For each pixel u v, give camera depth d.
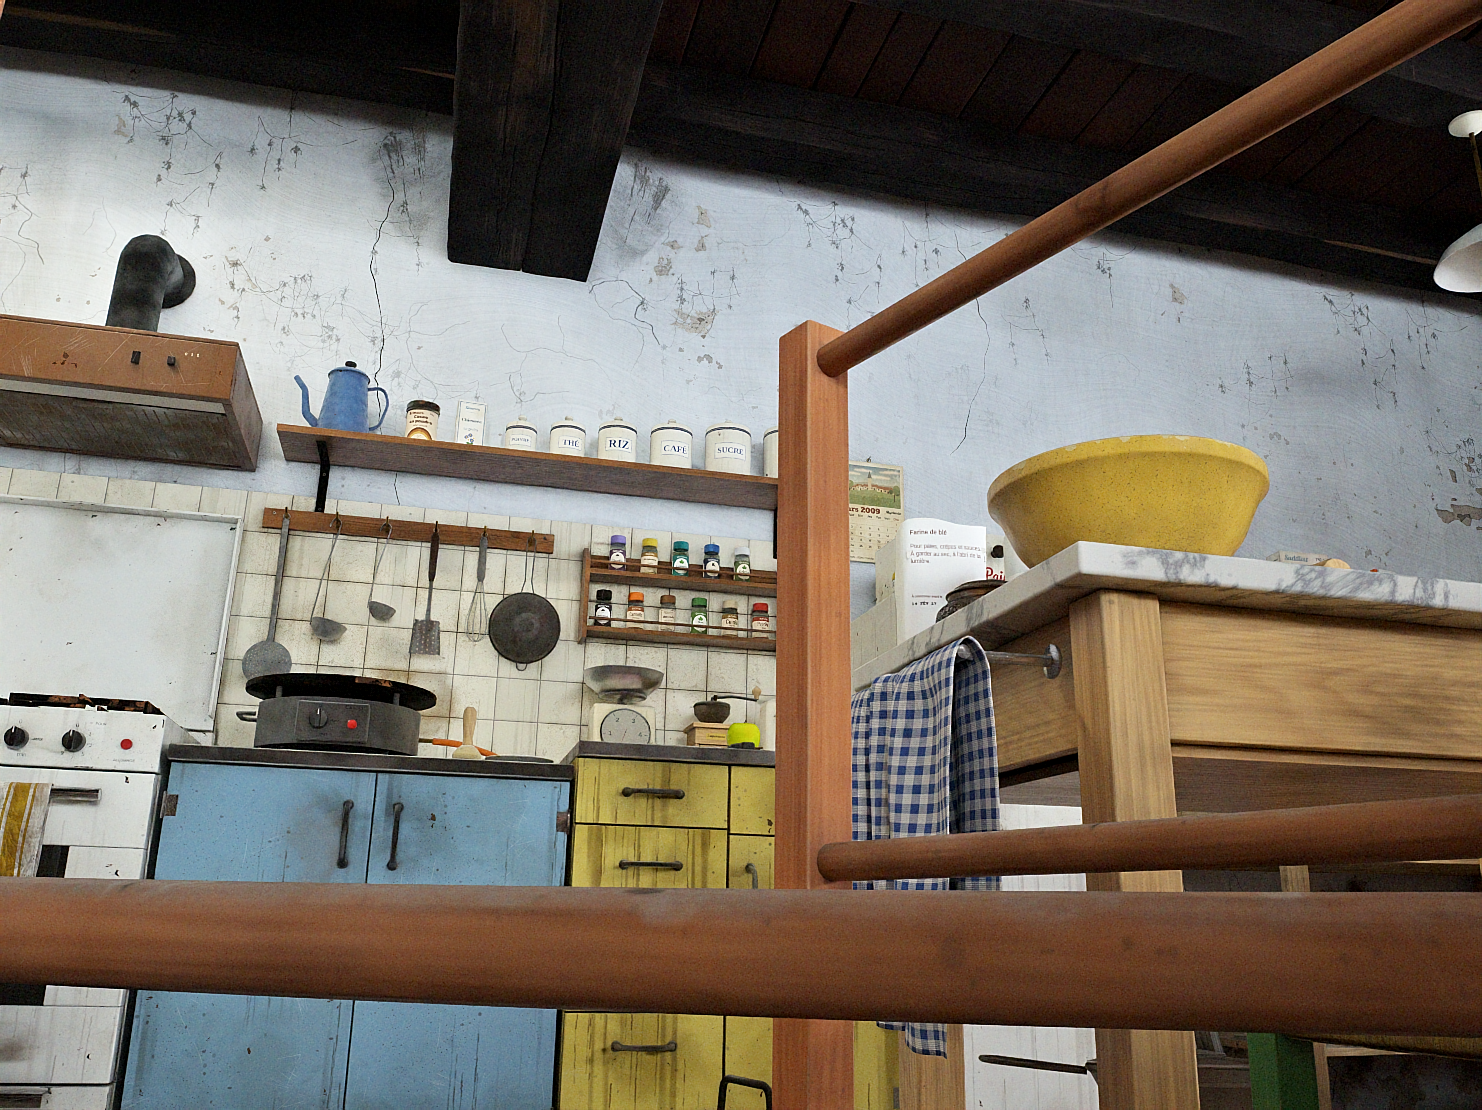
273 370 3.065
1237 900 0.211
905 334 0.802
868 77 3.349
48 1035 2.040
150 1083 2.073
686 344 3.394
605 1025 2.292
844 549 0.834
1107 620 1.055
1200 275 3.955
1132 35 2.915
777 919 0.226
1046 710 1.178
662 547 3.194
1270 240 3.784
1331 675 1.123
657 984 0.228
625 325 3.363
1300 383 3.930
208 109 3.226
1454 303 4.219
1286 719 1.097
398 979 0.242
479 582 2.983
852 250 3.624
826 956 0.220
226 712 2.801
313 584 2.936
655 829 2.422
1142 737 1.030
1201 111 3.458
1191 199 3.670
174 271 2.973
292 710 2.416
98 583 2.757
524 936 0.236
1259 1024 0.205
